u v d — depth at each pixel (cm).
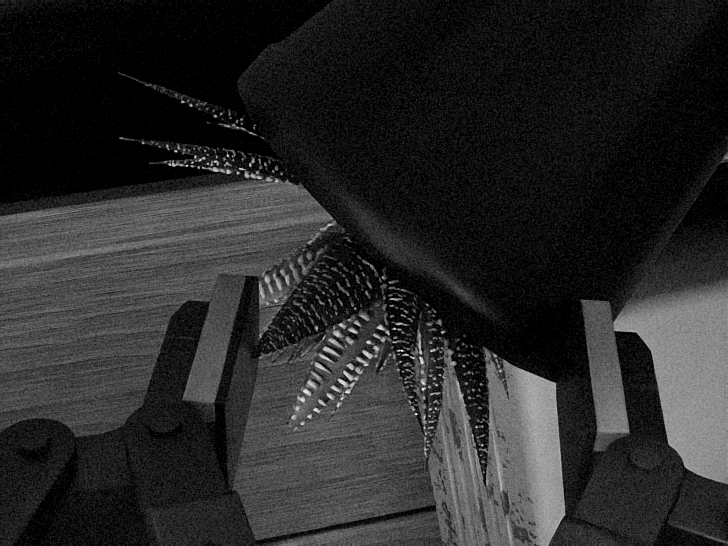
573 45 20.3
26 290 48.9
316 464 52.2
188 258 50.3
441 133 20.5
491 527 43.3
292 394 51.7
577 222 21.0
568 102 20.4
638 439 18.5
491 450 41.4
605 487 17.6
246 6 80.0
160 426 18.1
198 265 50.4
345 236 23.7
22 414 49.3
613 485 17.6
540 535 39.1
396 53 21.1
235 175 46.5
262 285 24.9
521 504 40.1
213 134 133.7
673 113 20.9
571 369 21.0
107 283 49.6
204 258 50.4
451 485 47.8
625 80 20.5
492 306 20.9
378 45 21.3
